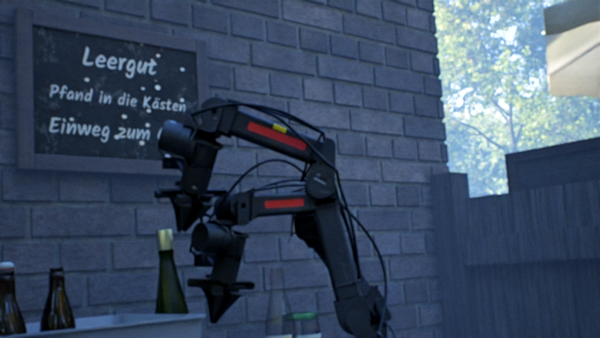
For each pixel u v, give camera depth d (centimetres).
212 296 160.6
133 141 177.4
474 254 240.7
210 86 197.6
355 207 227.7
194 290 185.1
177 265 183.0
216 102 145.8
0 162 158.1
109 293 170.3
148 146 179.9
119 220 174.5
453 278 243.6
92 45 173.8
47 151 163.1
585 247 212.0
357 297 140.9
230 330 191.1
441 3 4246.4
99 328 119.4
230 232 156.5
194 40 192.9
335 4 233.7
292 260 208.2
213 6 202.4
